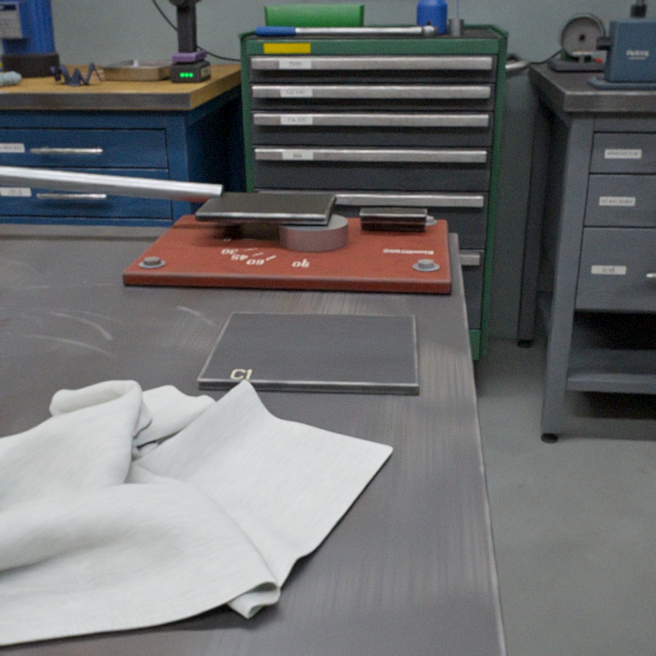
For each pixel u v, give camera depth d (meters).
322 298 0.626
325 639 0.299
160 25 2.450
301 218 0.702
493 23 2.346
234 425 0.424
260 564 0.318
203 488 0.384
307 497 0.377
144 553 0.328
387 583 0.326
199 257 0.686
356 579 0.329
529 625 1.488
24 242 0.775
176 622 0.307
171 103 1.832
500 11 2.332
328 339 0.538
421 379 0.495
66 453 0.368
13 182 0.780
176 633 0.302
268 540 0.340
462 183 2.048
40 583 0.324
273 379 0.484
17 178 0.777
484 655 0.291
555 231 2.239
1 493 0.367
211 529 0.329
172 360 0.525
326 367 0.498
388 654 0.291
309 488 0.384
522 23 2.337
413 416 0.453
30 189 1.974
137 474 0.374
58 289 0.652
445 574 0.331
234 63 2.467
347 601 0.317
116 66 2.120
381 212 0.745
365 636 0.300
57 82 2.028
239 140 2.474
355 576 0.330
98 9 2.452
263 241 0.727
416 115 1.967
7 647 0.297
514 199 2.527
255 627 0.305
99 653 0.293
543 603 1.540
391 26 2.350
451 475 0.398
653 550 1.681
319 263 0.667
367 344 0.530
